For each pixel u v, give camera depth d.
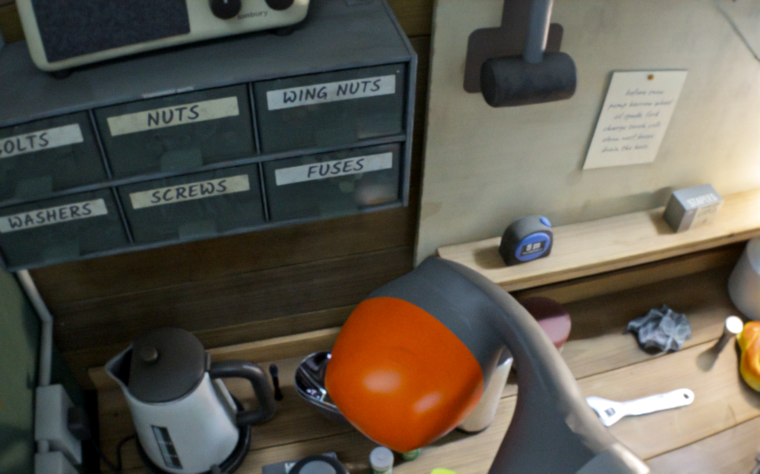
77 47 0.552
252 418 0.983
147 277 0.945
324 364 1.059
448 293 0.547
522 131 0.878
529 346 0.512
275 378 1.033
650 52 0.826
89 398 1.124
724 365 1.117
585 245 1.010
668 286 1.244
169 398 0.836
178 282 0.968
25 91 0.574
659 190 1.036
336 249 0.996
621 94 0.867
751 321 1.182
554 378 0.496
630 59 0.828
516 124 0.866
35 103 0.560
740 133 0.985
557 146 0.912
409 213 0.977
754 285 1.145
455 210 0.957
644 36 0.805
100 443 1.014
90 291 0.938
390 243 1.014
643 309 1.207
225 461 0.976
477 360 0.538
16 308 0.844
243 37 0.626
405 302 0.545
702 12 0.794
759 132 0.995
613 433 1.035
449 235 0.992
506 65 0.727
